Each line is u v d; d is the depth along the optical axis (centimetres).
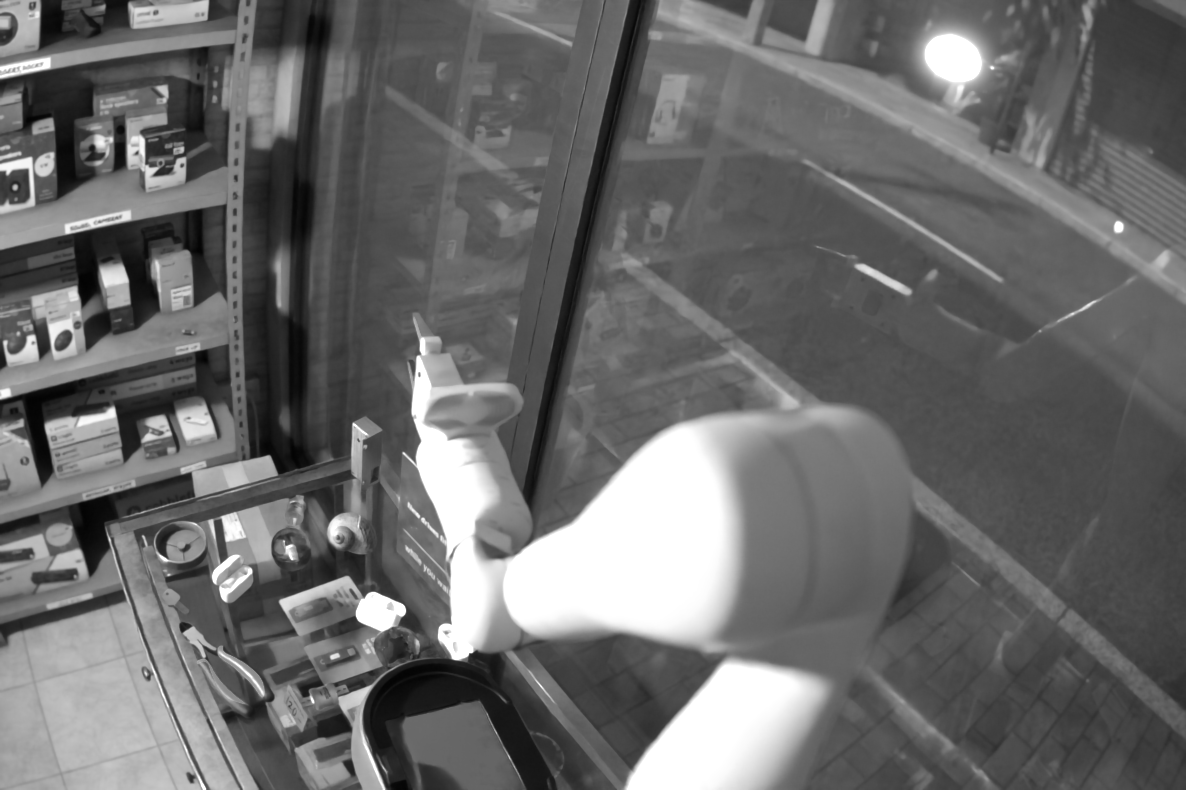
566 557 41.2
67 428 162.4
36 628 177.8
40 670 168.0
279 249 206.1
